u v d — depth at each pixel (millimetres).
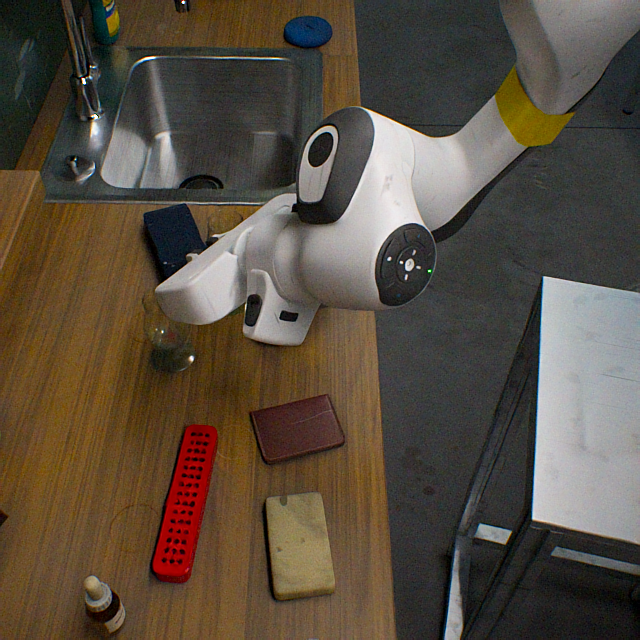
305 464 892
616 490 870
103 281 1090
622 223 2541
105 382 970
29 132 1320
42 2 1374
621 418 936
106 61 1488
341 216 638
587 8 508
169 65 1514
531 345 1157
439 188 686
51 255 1125
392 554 1760
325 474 883
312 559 793
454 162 700
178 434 918
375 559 815
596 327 1036
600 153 2801
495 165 679
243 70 1520
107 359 995
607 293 1079
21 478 877
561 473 884
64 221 1175
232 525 840
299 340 753
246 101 1568
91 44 1536
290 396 957
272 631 764
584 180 2694
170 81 1539
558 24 522
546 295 1075
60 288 1080
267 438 905
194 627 766
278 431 912
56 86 1431
